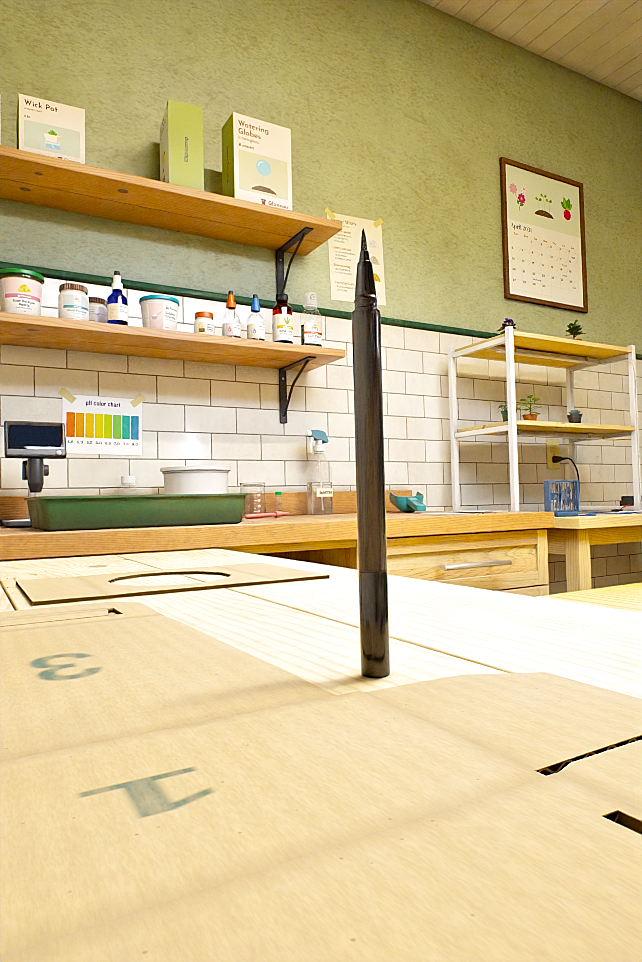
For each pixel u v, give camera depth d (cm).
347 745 15.4
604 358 230.1
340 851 10.8
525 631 29.3
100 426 166.6
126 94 174.1
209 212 167.3
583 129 267.6
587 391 261.2
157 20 179.3
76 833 11.6
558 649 25.7
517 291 243.7
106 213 166.5
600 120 273.4
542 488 245.9
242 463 185.7
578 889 9.6
